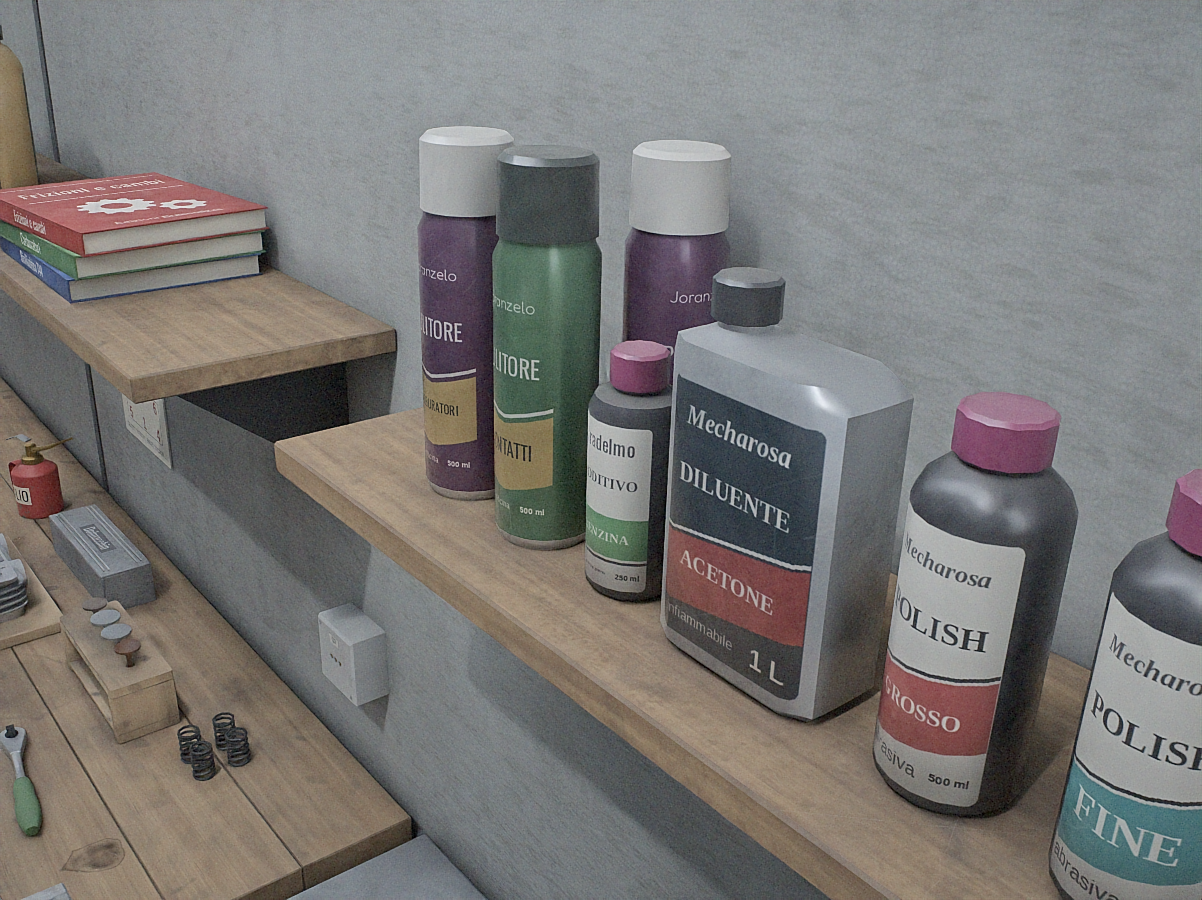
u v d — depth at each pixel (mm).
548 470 706
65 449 2335
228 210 1275
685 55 757
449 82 978
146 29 1500
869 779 534
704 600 594
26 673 1620
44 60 1884
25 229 1268
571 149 672
